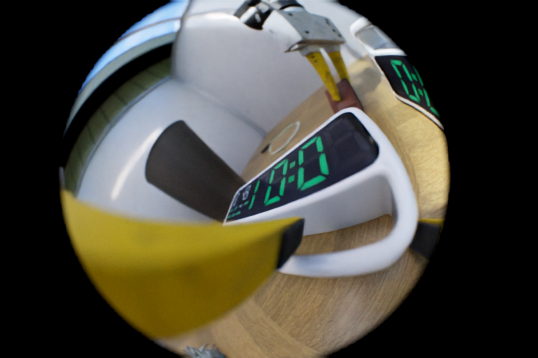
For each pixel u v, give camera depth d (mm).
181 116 580
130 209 364
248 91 566
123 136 388
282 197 79
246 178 479
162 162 259
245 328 51
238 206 146
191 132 311
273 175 110
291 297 61
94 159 249
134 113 431
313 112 280
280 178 96
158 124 508
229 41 312
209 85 606
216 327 64
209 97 680
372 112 89
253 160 599
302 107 423
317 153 70
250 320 59
